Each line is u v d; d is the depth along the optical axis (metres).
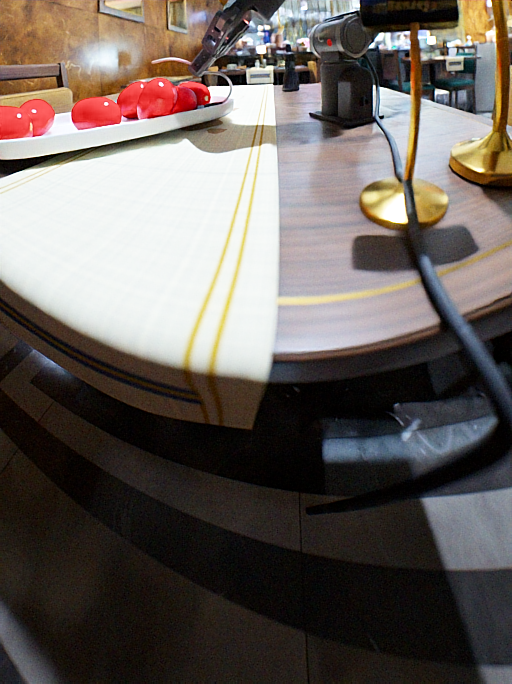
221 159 0.246
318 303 0.068
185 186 0.191
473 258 0.051
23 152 0.202
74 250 0.102
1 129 0.198
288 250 0.107
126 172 0.219
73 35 1.338
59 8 1.228
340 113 0.346
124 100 0.365
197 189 0.185
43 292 0.067
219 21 0.319
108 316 0.062
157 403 0.053
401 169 0.152
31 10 1.039
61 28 1.244
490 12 4.021
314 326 0.056
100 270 0.089
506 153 0.097
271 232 0.123
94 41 1.525
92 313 0.062
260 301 0.072
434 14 0.113
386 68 2.488
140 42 2.115
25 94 0.618
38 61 1.082
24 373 0.209
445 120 0.254
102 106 0.271
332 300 0.067
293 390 0.254
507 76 0.107
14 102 0.568
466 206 0.089
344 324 0.053
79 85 1.369
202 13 4.097
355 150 0.229
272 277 0.087
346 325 0.052
